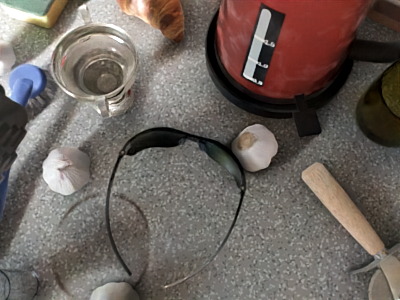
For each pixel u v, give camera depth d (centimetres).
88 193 42.6
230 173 43.3
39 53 48.5
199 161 43.8
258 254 40.5
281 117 44.8
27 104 46.2
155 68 47.7
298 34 32.8
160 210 42.0
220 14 40.2
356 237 39.7
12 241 41.0
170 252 40.6
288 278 39.7
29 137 44.8
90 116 45.6
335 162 43.7
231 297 39.1
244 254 40.5
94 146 44.4
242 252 40.5
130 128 45.1
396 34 49.2
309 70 37.8
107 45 41.5
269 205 42.1
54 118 45.6
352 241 40.8
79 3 50.9
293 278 39.7
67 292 39.3
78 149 41.8
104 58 42.5
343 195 40.0
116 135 44.8
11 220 41.7
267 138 40.0
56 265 40.2
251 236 41.1
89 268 40.1
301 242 40.8
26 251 40.7
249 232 41.2
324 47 34.7
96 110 45.4
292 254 40.4
